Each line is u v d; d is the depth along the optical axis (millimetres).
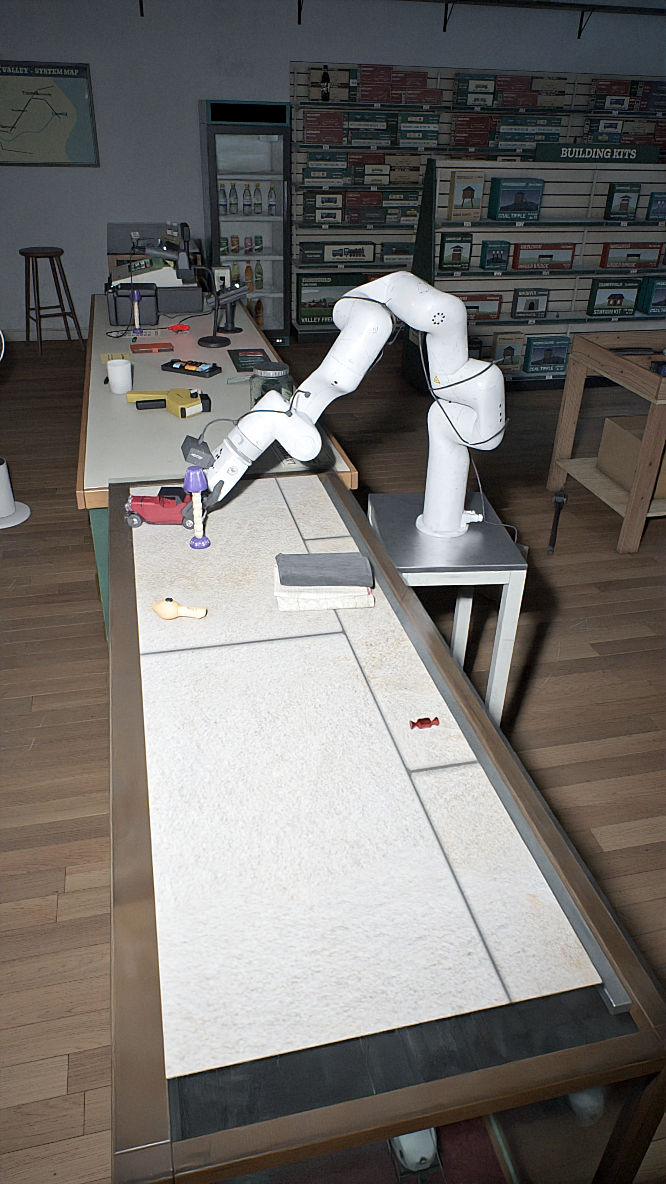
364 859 953
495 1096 740
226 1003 796
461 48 6341
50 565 3462
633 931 1976
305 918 881
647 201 5561
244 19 5924
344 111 6364
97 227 6390
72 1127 1567
